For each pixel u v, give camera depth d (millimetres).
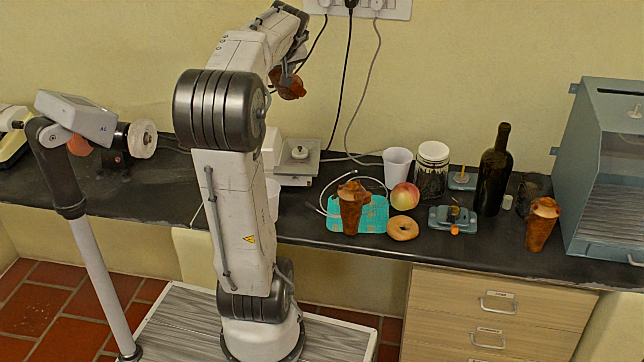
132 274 2451
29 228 2406
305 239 1474
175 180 1682
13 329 2225
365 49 1551
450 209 1455
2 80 1909
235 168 764
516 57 1474
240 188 790
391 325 2215
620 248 1363
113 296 1035
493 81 1530
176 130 722
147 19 1639
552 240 1456
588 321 1550
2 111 1798
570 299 1445
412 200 1515
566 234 1431
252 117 724
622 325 1393
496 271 1389
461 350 1673
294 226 1512
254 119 736
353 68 1596
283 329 1063
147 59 1728
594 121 1312
